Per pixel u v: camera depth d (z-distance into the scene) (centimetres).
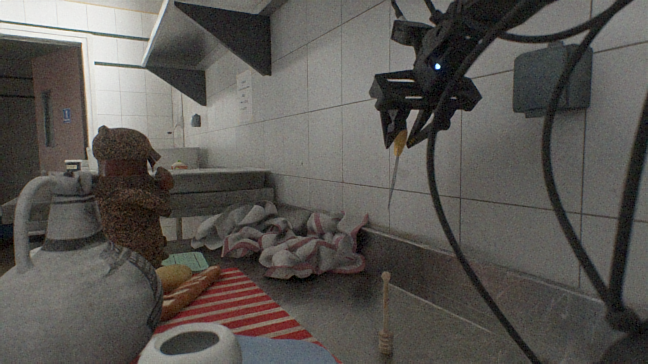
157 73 227.6
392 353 54.9
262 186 142.9
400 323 64.2
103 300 42.6
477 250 67.3
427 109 53.1
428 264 72.0
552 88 49.4
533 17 56.9
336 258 91.1
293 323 63.7
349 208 102.7
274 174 148.5
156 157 93.5
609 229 49.6
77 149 354.8
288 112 134.2
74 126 354.6
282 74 137.1
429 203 76.8
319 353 53.9
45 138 385.7
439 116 32.0
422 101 50.4
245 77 172.2
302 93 123.9
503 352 55.1
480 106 65.3
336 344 57.5
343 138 103.7
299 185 129.3
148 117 357.6
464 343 57.6
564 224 28.3
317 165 117.4
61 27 324.8
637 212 47.0
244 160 180.6
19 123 538.2
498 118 62.5
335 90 106.1
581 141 52.0
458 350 55.6
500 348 56.2
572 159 53.0
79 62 343.4
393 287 80.7
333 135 108.2
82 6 330.3
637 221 47.1
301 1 121.4
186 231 331.6
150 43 180.4
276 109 143.6
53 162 381.2
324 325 63.7
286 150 137.4
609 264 49.8
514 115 60.1
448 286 68.0
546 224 56.6
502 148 62.1
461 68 29.3
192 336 37.6
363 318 66.2
